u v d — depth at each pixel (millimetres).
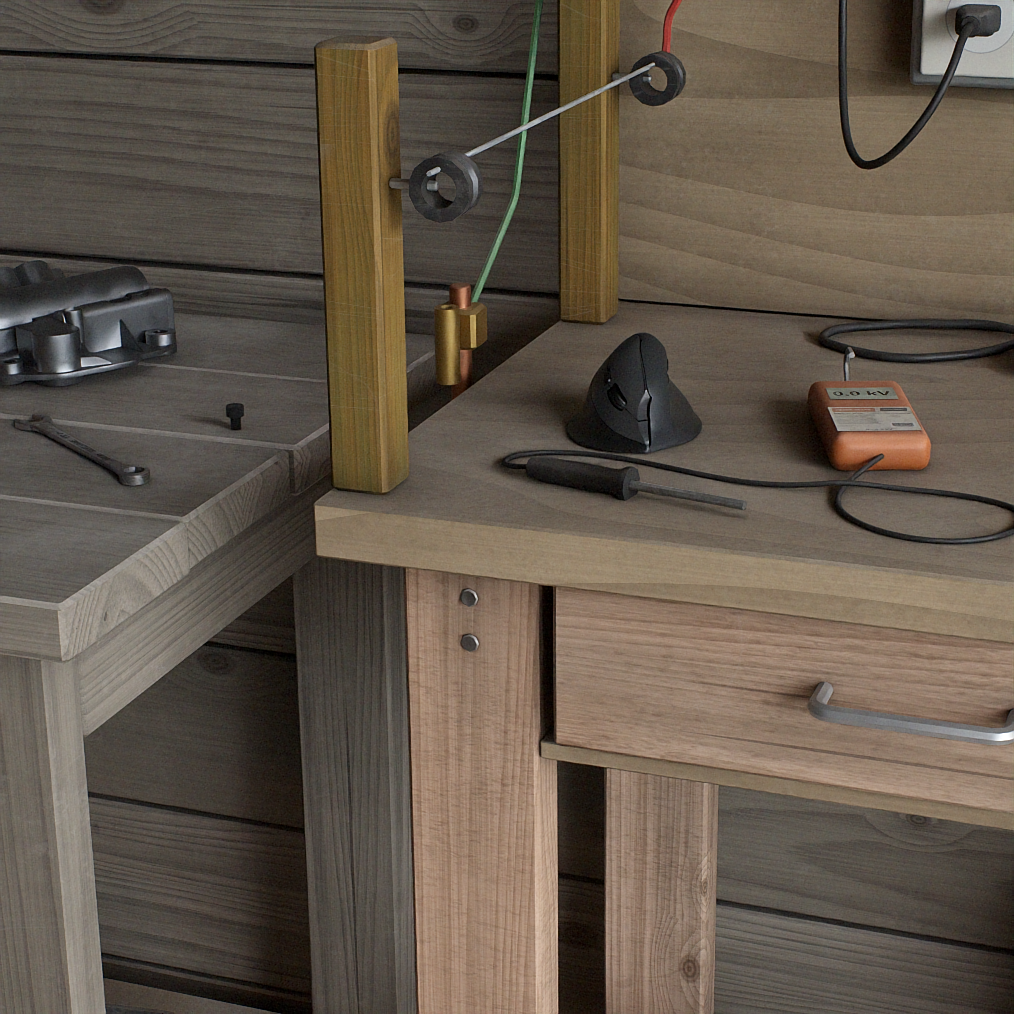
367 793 1932
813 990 1952
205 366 1771
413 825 1438
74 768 1407
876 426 1387
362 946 1986
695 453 1419
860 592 1234
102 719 1434
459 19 1782
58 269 1850
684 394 1542
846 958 1930
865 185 1690
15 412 1657
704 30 1695
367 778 1927
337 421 1341
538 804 1401
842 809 1887
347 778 1934
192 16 1864
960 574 1215
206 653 2067
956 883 1871
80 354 1723
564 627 1340
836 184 1697
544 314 1838
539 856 1414
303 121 1860
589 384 1568
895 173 1679
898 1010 1929
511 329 1853
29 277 1808
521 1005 1453
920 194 1677
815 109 1685
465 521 1308
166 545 1406
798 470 1385
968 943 1896
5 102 1956
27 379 1710
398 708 1913
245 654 2053
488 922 1441
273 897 2129
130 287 1817
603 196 1684
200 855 2144
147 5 1876
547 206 1808
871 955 1921
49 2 1908
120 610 1359
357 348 1320
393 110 1293
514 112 1792
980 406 1507
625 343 1447
